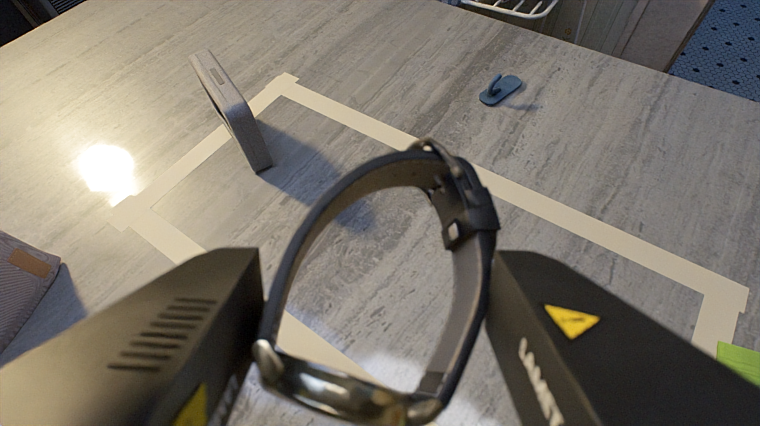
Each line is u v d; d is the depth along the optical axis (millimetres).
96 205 474
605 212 435
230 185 480
